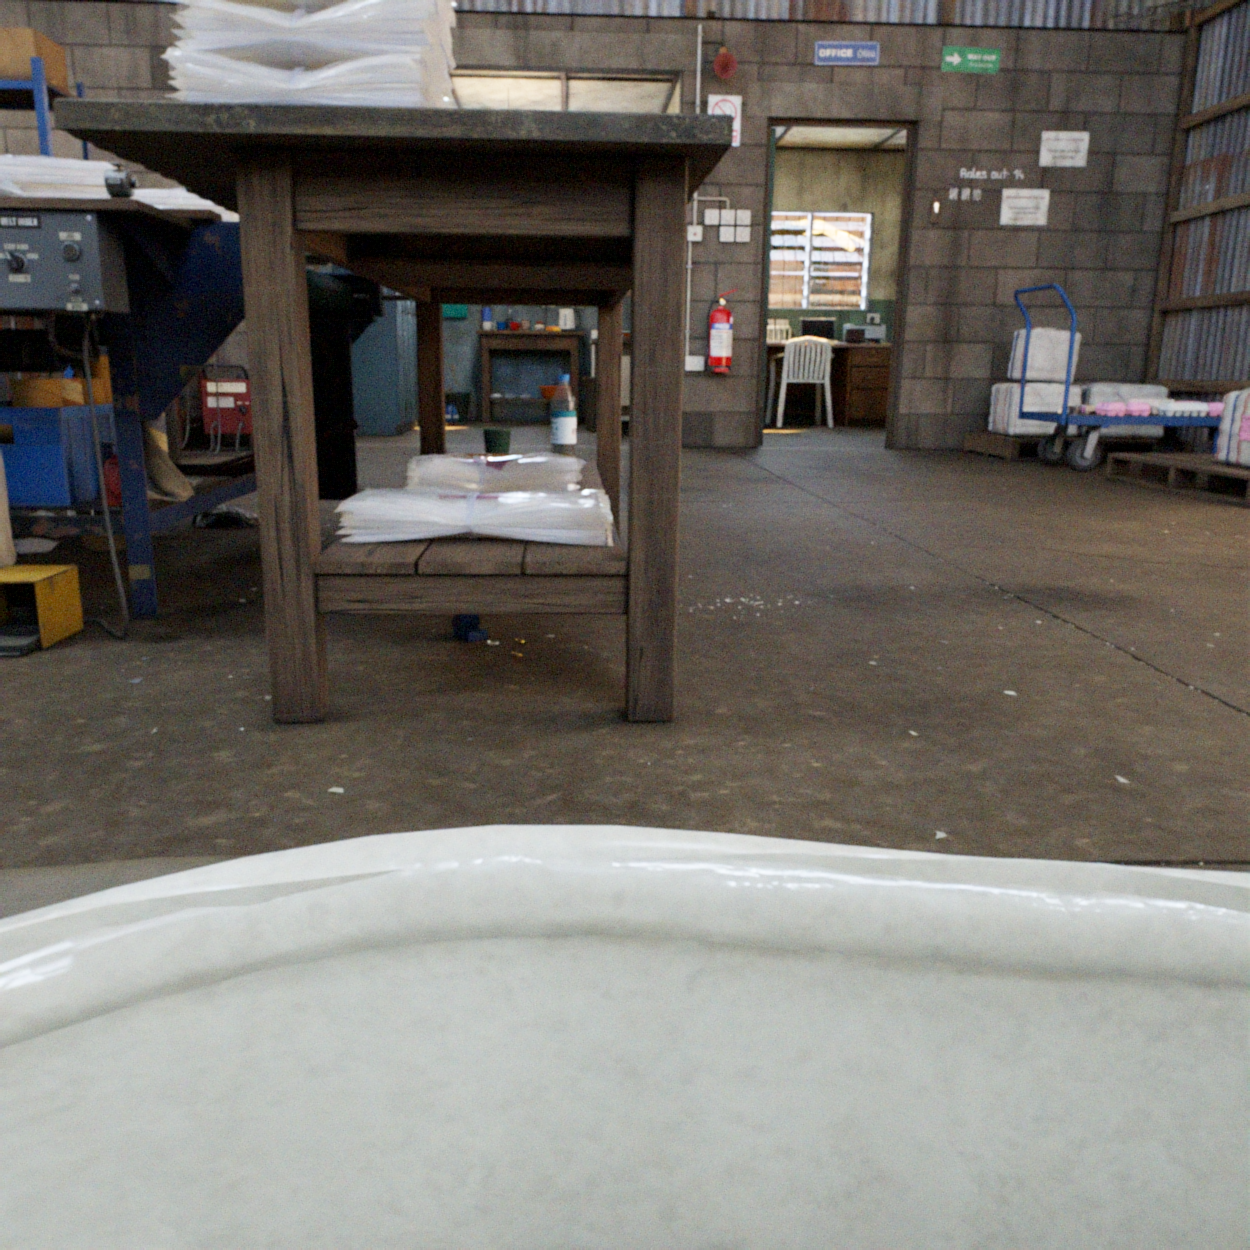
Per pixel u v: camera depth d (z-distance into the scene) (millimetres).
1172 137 6871
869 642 2093
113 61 6473
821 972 242
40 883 1084
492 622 2219
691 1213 262
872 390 10097
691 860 229
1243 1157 241
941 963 240
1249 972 222
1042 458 6143
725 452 6866
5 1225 216
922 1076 251
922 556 3079
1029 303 7072
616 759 1450
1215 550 3248
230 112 1309
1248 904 220
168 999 218
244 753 1456
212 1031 225
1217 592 2618
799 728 1585
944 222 6926
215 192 1777
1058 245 6994
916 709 1681
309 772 1391
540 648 2019
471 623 2087
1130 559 3073
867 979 243
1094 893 229
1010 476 5500
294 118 1312
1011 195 6902
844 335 10464
